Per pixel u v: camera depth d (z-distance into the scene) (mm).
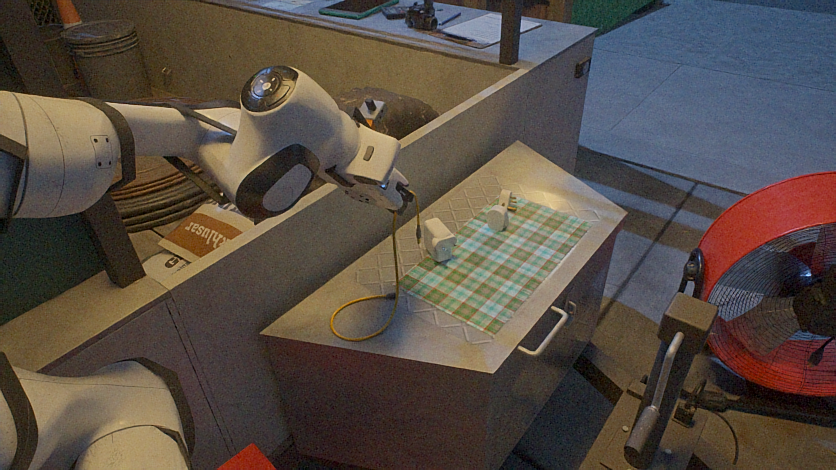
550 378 1236
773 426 1697
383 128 1152
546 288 1029
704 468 1179
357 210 1116
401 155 1169
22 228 753
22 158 432
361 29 1863
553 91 1671
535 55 1592
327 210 1044
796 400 1721
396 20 1935
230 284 916
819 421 1705
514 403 1072
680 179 2868
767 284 1592
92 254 844
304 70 2097
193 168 1953
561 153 1908
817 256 1493
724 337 1774
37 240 773
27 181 454
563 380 1866
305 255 1039
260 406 1093
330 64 1989
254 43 2210
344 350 932
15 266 763
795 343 1812
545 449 1663
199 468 1016
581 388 1837
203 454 1011
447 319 973
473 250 1126
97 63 2485
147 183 1860
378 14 2006
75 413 515
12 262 758
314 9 2097
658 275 2275
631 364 1910
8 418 452
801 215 1388
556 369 1251
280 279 1008
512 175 1363
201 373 936
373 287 1048
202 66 2544
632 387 1306
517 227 1184
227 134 663
